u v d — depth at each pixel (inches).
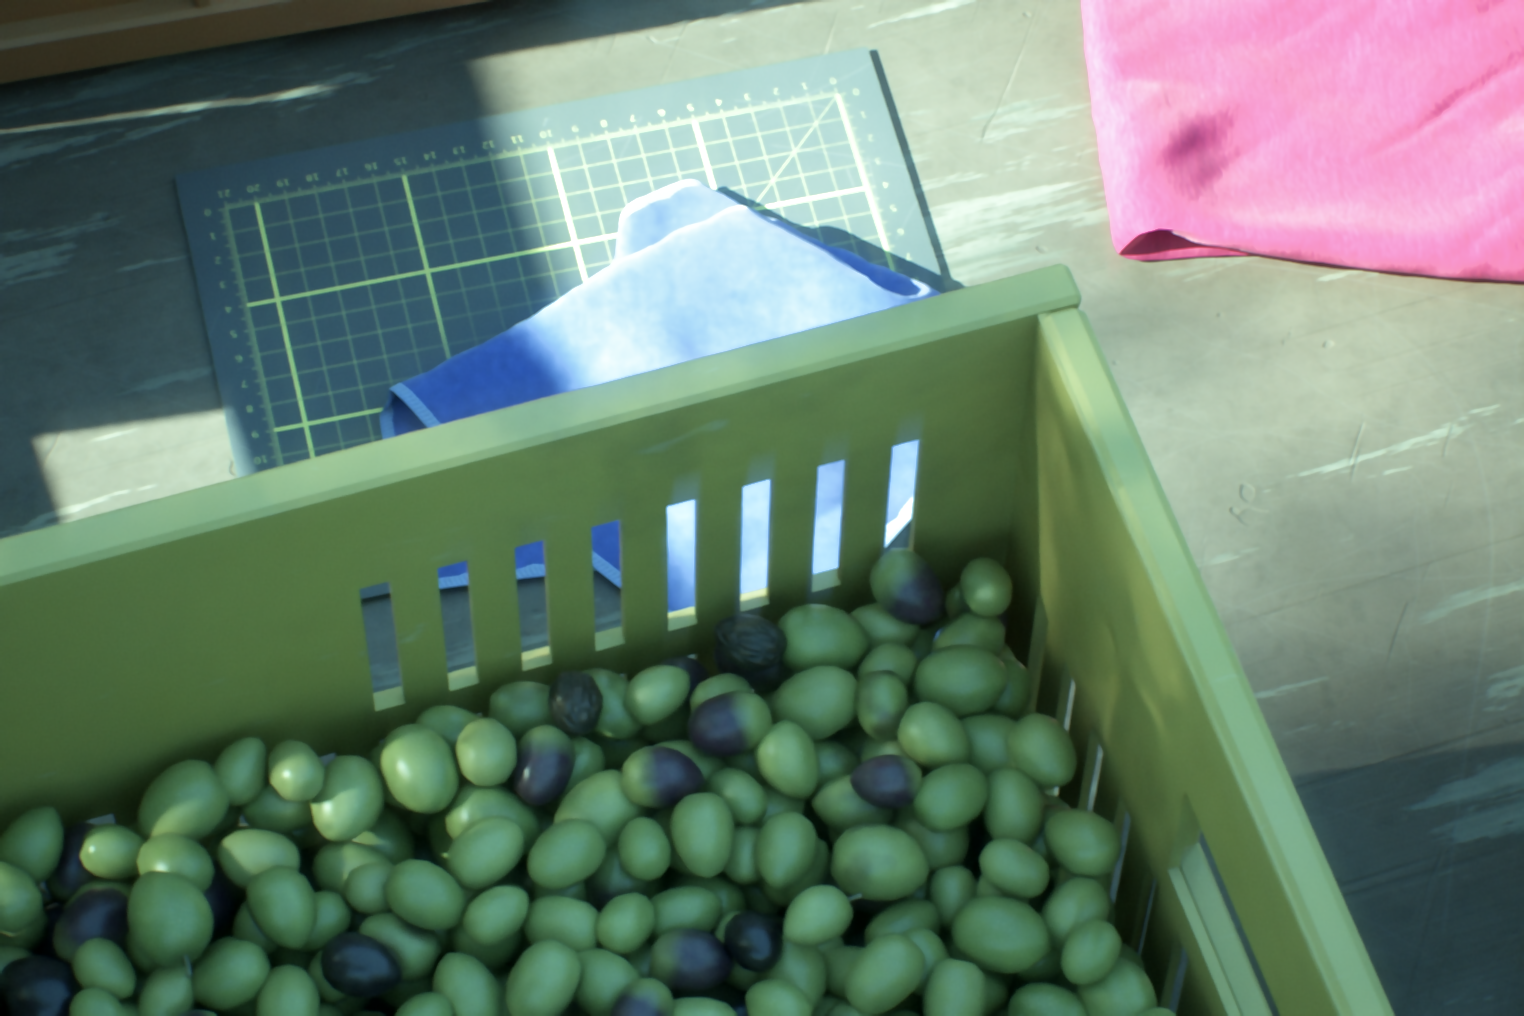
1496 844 49.86
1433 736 50.62
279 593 39.42
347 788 40.73
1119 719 40.57
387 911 40.49
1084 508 39.71
